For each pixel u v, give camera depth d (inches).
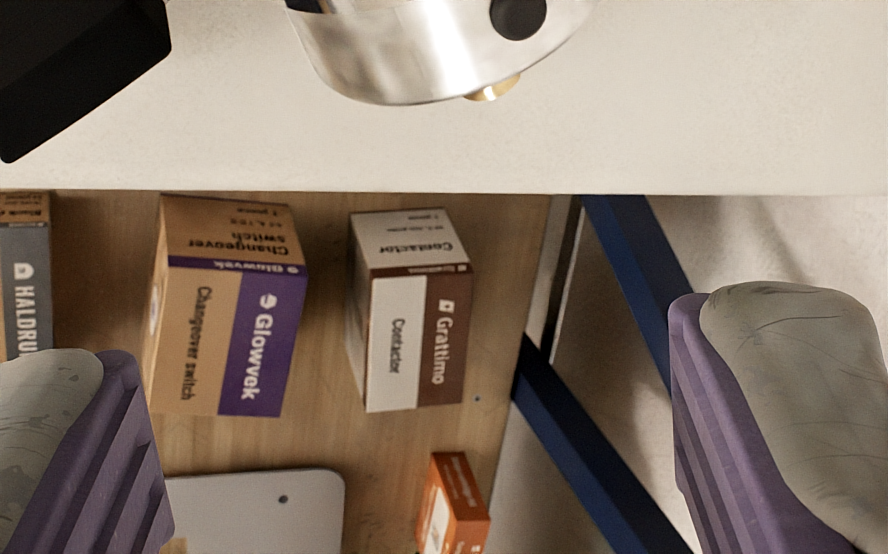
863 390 3.03
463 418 34.71
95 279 29.89
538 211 32.23
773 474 2.76
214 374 28.17
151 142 11.57
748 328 3.26
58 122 8.86
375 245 29.58
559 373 42.99
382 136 12.16
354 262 30.40
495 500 49.08
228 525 33.75
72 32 8.82
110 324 30.55
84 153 11.45
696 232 33.84
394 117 12.10
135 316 30.63
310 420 33.42
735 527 2.84
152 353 27.99
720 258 32.58
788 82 13.07
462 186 12.73
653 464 36.03
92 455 3.19
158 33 8.87
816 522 2.58
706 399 3.19
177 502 32.96
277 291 27.60
